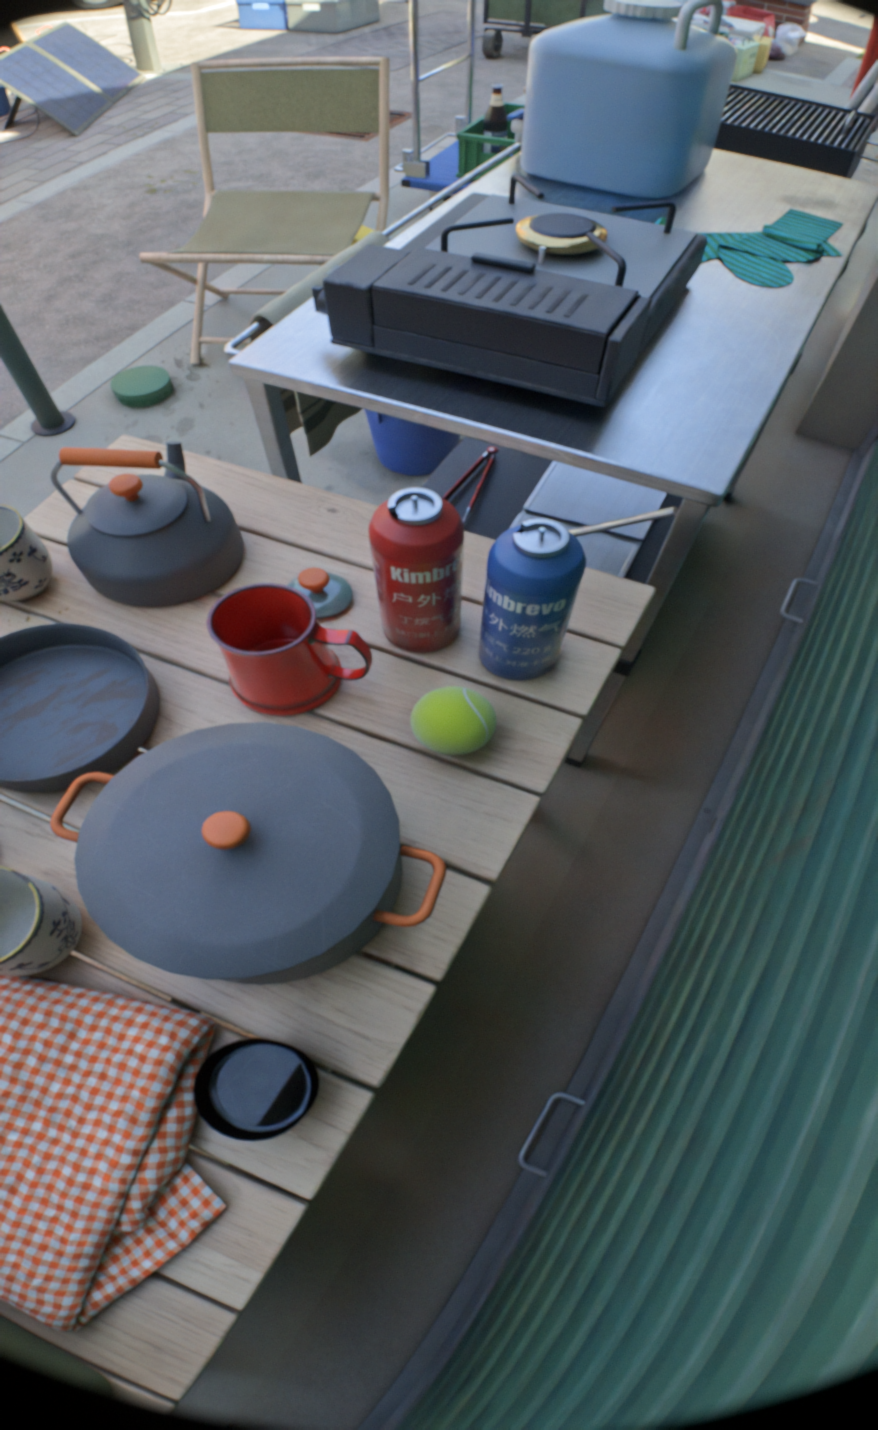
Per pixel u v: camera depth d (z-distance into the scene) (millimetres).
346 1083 507
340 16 4117
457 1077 1108
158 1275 442
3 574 664
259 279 2249
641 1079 863
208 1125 489
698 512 713
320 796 495
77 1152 443
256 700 641
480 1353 753
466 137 2164
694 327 812
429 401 735
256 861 470
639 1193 637
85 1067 475
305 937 450
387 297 686
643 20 881
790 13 3830
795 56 3898
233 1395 855
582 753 1321
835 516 1713
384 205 1850
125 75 3335
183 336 2084
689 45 811
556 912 1243
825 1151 404
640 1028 1025
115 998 513
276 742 518
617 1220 659
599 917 1239
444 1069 1114
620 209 758
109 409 1910
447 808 614
